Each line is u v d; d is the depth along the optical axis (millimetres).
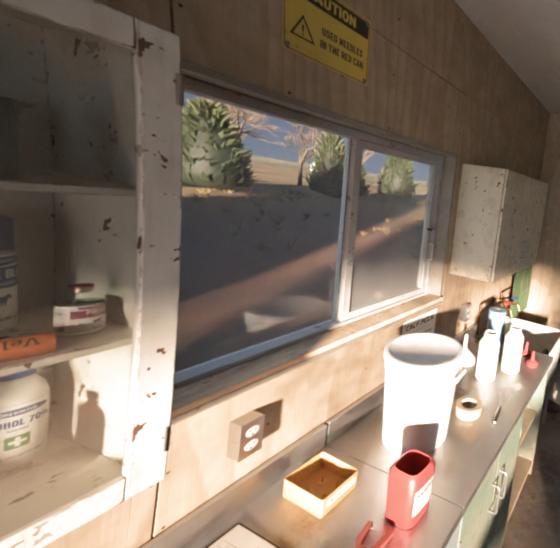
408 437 1309
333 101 1110
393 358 1284
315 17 1010
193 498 953
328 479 1178
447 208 1913
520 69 2346
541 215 2676
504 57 2183
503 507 1723
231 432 992
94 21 467
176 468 901
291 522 1036
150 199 535
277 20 920
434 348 1420
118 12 483
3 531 527
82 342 551
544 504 2251
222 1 812
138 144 519
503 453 1528
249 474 1069
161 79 526
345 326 1398
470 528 1261
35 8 431
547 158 3424
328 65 1071
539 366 2203
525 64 2245
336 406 1363
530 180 2263
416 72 1456
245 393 1016
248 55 871
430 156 1770
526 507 2210
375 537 1021
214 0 799
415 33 1410
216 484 998
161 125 533
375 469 1245
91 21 465
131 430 574
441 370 1289
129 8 692
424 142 1594
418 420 1302
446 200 1911
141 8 705
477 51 1893
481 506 1346
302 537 1000
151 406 587
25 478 603
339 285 1397
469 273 1991
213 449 969
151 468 607
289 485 1091
